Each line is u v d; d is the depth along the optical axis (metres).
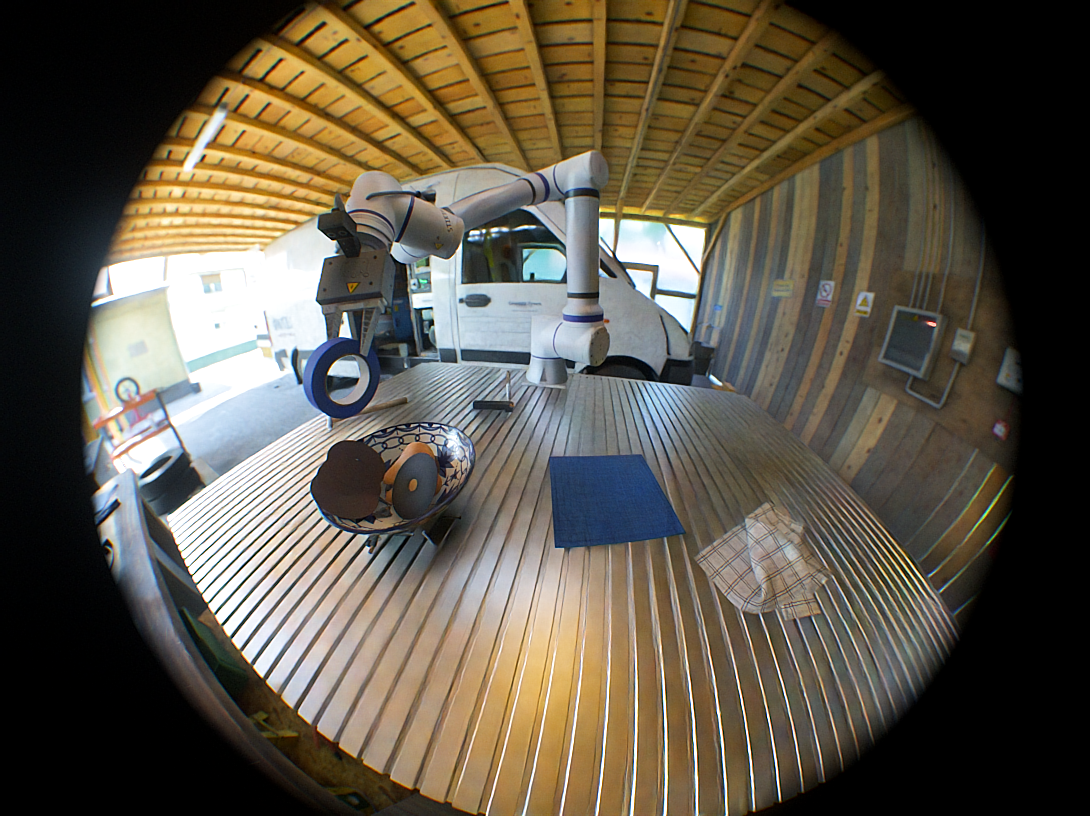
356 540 0.331
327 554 0.292
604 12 0.465
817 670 0.130
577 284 0.756
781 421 2.258
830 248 1.395
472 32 0.624
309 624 0.186
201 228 1.302
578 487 0.506
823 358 1.668
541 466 0.568
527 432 0.703
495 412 0.807
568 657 0.219
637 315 1.754
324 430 0.628
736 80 0.776
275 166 1.207
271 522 0.306
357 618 0.220
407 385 1.013
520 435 0.708
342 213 0.206
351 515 0.299
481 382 1.061
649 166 2.452
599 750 0.124
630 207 3.976
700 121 1.331
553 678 0.196
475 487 0.495
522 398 0.920
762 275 2.563
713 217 3.589
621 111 1.533
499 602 0.282
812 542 0.320
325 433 0.614
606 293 1.712
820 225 1.440
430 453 0.448
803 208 1.599
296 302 2.028
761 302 2.646
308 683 0.121
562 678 0.196
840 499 0.404
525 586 0.308
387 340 3.613
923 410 0.668
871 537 0.280
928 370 0.614
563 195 0.676
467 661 0.205
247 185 1.264
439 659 0.201
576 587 0.309
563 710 0.162
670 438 0.706
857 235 1.052
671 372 1.913
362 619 0.221
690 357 1.902
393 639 0.216
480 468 0.548
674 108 1.316
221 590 0.156
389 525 0.328
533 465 0.583
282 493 0.378
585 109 1.525
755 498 0.454
